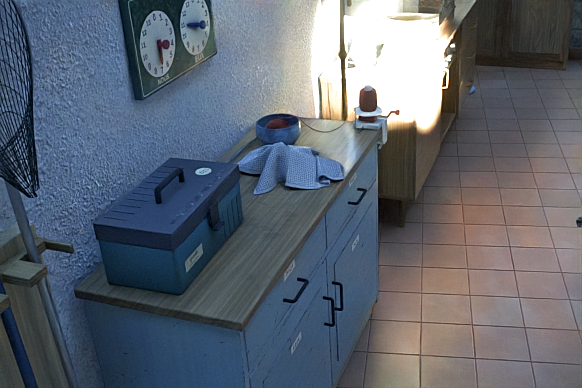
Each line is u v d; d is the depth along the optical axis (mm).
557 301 2930
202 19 2155
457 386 2528
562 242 3325
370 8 3026
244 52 2508
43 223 1640
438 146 3743
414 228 3514
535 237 3377
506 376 2559
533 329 2781
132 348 1793
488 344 2718
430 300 2985
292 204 2065
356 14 3045
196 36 2134
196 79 2216
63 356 1613
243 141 2500
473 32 4424
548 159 4117
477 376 2567
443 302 2968
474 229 3473
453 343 2735
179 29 2040
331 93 3235
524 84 5261
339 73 3240
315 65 3193
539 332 2763
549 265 3164
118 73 1838
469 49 4353
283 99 2892
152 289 1708
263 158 2210
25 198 1576
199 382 1758
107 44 1782
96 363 1901
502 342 2724
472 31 4380
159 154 2068
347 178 2219
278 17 2747
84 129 1737
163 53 1977
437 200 3755
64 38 1632
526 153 4205
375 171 2608
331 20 3321
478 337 2757
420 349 2718
